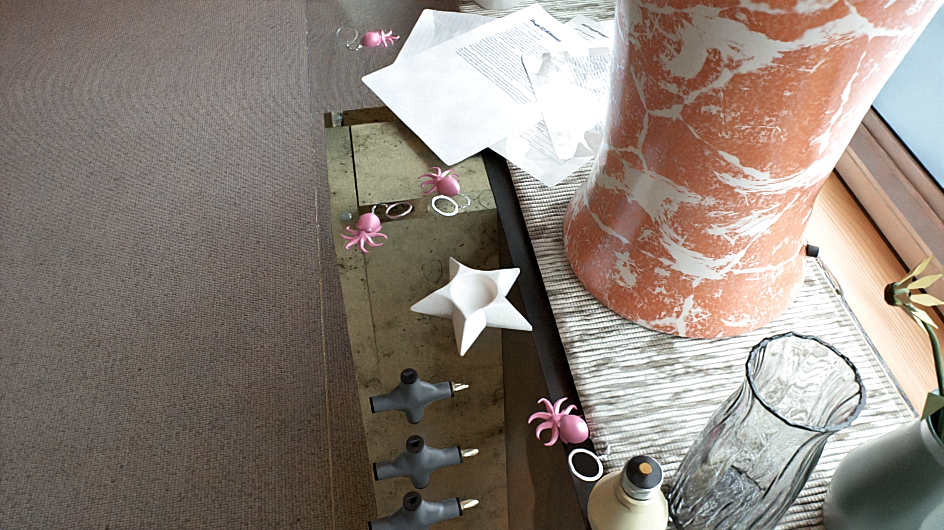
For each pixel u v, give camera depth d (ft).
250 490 4.542
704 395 2.116
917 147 2.711
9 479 4.593
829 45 1.474
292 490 4.541
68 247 5.850
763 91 1.593
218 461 4.667
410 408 1.989
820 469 1.969
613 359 2.196
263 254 5.797
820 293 2.356
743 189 1.847
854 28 1.442
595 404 2.098
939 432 1.532
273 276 5.651
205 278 5.640
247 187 6.291
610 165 2.116
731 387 2.133
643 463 1.598
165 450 4.717
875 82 1.636
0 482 4.580
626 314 2.267
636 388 2.131
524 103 2.980
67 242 5.885
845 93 1.612
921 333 2.439
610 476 1.772
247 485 4.563
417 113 2.963
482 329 2.266
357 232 2.528
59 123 6.855
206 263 5.738
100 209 6.124
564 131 2.871
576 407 2.087
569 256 2.416
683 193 1.918
